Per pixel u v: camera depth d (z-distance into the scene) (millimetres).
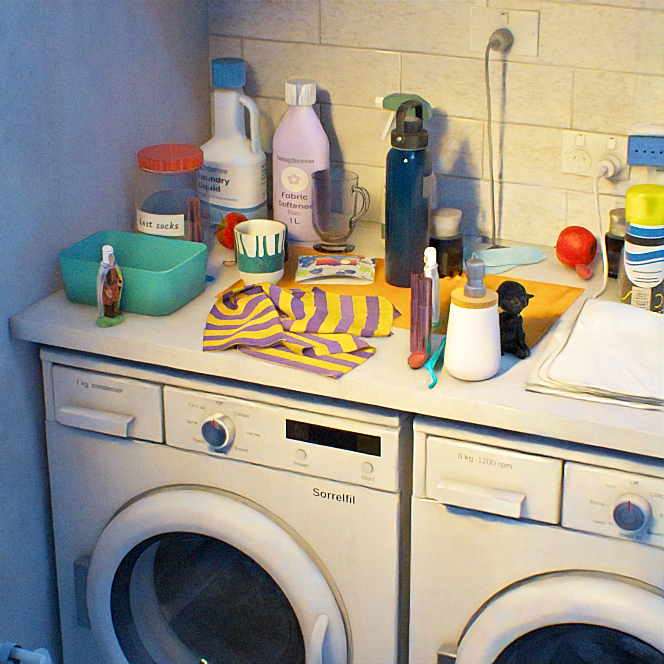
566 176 2678
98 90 2574
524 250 2698
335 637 2391
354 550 2361
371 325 2389
